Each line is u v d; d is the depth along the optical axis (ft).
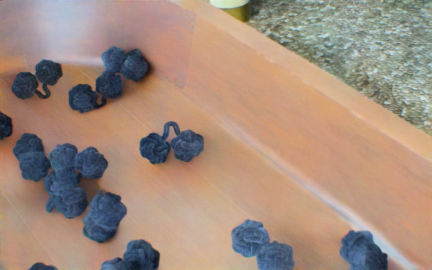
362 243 1.014
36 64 1.404
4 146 1.326
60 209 1.147
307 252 1.070
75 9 1.491
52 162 1.228
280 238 1.096
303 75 1.177
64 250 1.114
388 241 1.059
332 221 1.112
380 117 1.079
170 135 1.308
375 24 1.773
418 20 1.772
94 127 1.345
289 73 1.189
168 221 1.144
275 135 1.226
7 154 1.307
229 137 1.289
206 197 1.178
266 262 1.003
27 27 1.504
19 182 1.246
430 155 1.005
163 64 1.438
